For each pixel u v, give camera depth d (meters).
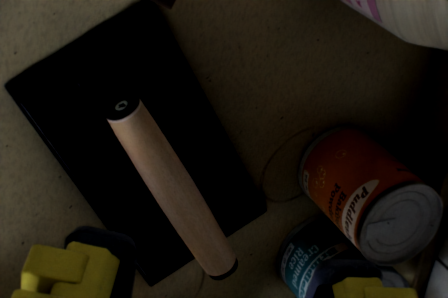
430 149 0.667
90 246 0.154
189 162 0.605
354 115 0.651
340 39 0.611
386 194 0.571
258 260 0.683
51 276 0.147
